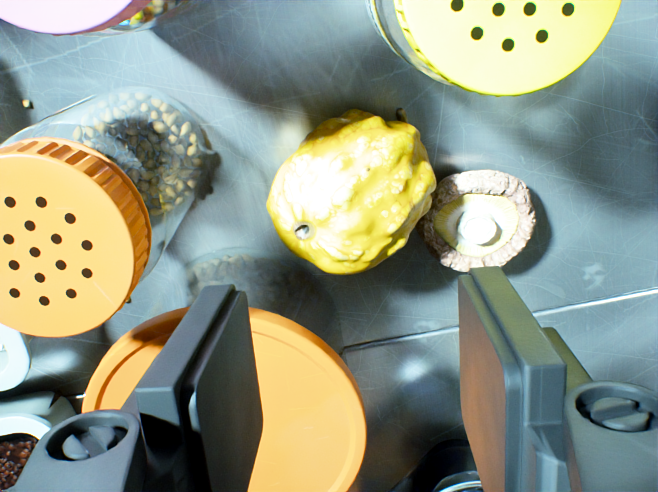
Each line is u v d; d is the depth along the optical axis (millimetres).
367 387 345
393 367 340
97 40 269
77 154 178
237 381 99
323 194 238
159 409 75
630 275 321
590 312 329
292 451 256
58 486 61
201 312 97
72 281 183
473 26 159
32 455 66
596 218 308
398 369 341
